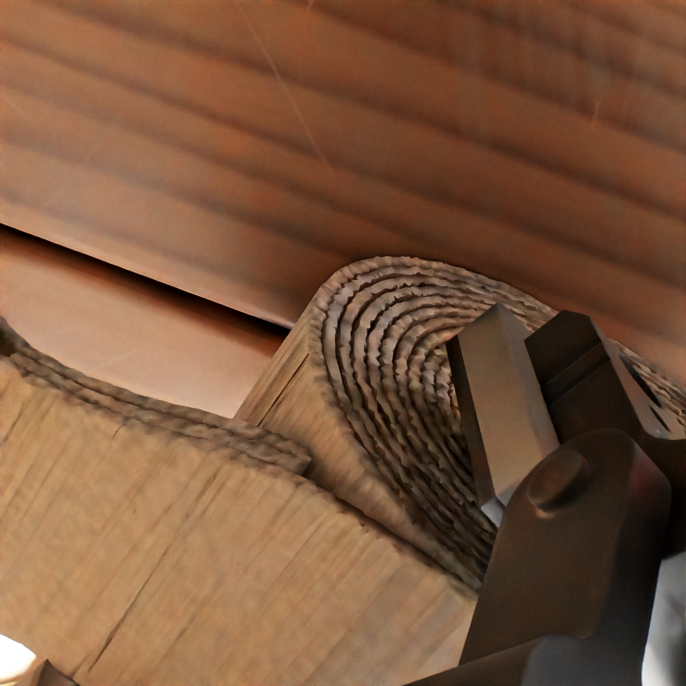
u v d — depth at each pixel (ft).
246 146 0.562
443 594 0.406
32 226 0.583
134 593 0.474
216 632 0.454
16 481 0.490
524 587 0.312
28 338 0.612
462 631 0.406
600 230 0.581
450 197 0.574
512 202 0.575
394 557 0.410
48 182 0.572
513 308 0.577
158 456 0.452
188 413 0.459
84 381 0.474
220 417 0.457
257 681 0.446
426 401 0.481
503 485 0.361
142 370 0.621
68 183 0.572
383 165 0.566
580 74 0.545
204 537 0.451
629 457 0.321
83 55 0.542
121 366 0.620
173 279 0.597
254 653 0.445
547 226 0.581
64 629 0.500
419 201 0.575
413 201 0.575
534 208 0.576
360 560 0.416
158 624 0.469
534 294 0.598
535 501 0.326
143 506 0.462
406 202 0.575
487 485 0.367
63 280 0.597
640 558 0.303
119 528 0.471
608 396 0.385
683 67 0.543
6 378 0.478
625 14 0.532
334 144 0.562
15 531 0.499
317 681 0.433
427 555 0.416
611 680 0.277
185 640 0.463
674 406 0.588
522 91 0.549
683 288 0.596
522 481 0.348
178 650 0.465
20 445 0.483
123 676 0.483
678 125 0.556
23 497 0.491
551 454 0.348
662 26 0.534
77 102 0.553
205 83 0.548
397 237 0.584
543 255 0.588
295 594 0.432
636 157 0.563
